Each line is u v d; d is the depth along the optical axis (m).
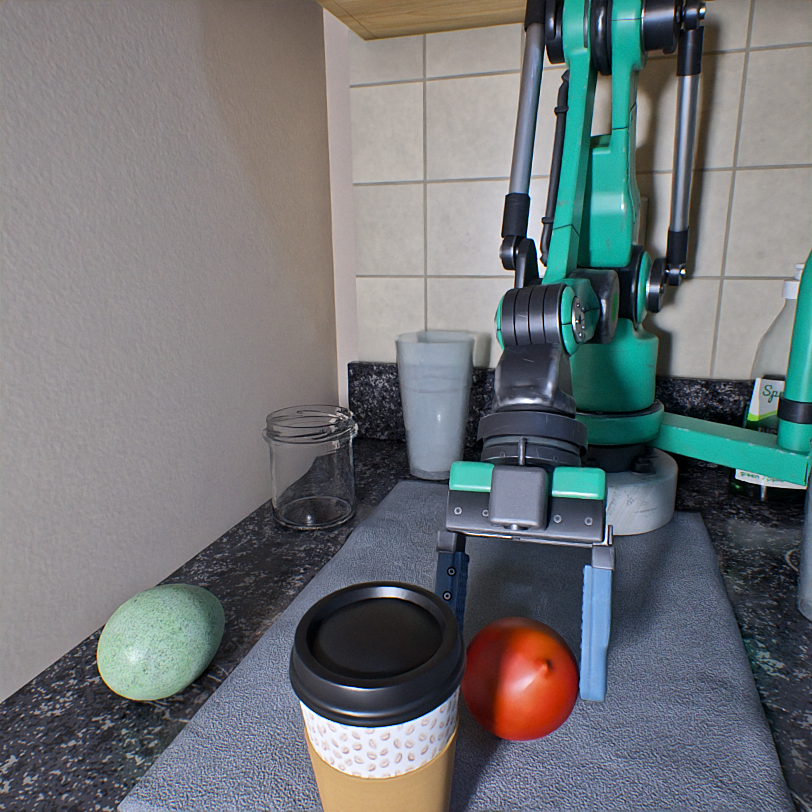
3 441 0.368
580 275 0.420
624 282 0.507
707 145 0.628
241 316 0.599
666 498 0.538
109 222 0.434
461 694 0.348
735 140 0.620
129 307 0.458
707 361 0.676
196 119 0.517
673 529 0.541
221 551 0.519
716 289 0.657
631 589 0.451
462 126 0.695
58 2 0.384
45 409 0.394
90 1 0.407
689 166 0.502
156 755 0.312
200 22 0.513
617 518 0.524
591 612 0.289
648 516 0.529
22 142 0.367
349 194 0.763
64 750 0.316
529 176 0.442
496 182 0.698
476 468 0.320
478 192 0.706
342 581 0.461
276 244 0.653
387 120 0.718
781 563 0.489
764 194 0.623
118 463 0.457
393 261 0.756
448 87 0.689
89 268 0.420
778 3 0.583
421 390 0.772
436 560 0.496
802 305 0.448
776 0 0.583
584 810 0.277
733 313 0.657
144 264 0.470
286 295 0.680
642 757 0.304
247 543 0.532
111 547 0.456
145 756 0.311
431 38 0.682
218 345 0.566
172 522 0.520
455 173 0.709
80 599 0.431
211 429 0.564
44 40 0.377
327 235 0.768
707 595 0.440
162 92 0.476
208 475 0.564
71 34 0.395
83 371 0.421
